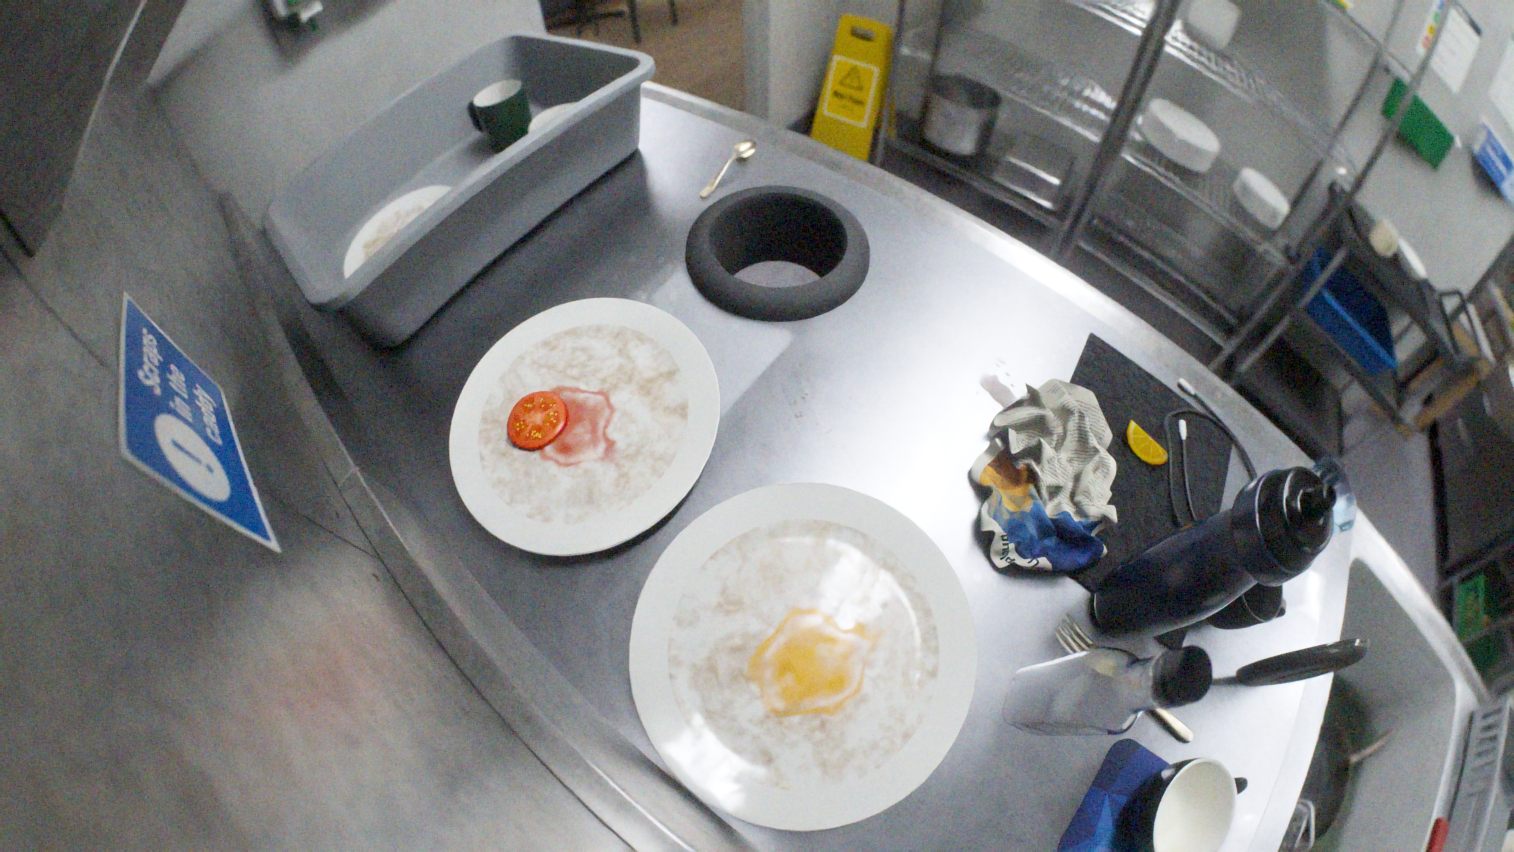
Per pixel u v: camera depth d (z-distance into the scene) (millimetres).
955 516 451
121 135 198
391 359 549
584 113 556
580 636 408
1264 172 1196
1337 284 1127
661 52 2735
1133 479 455
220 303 325
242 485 188
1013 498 449
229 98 533
